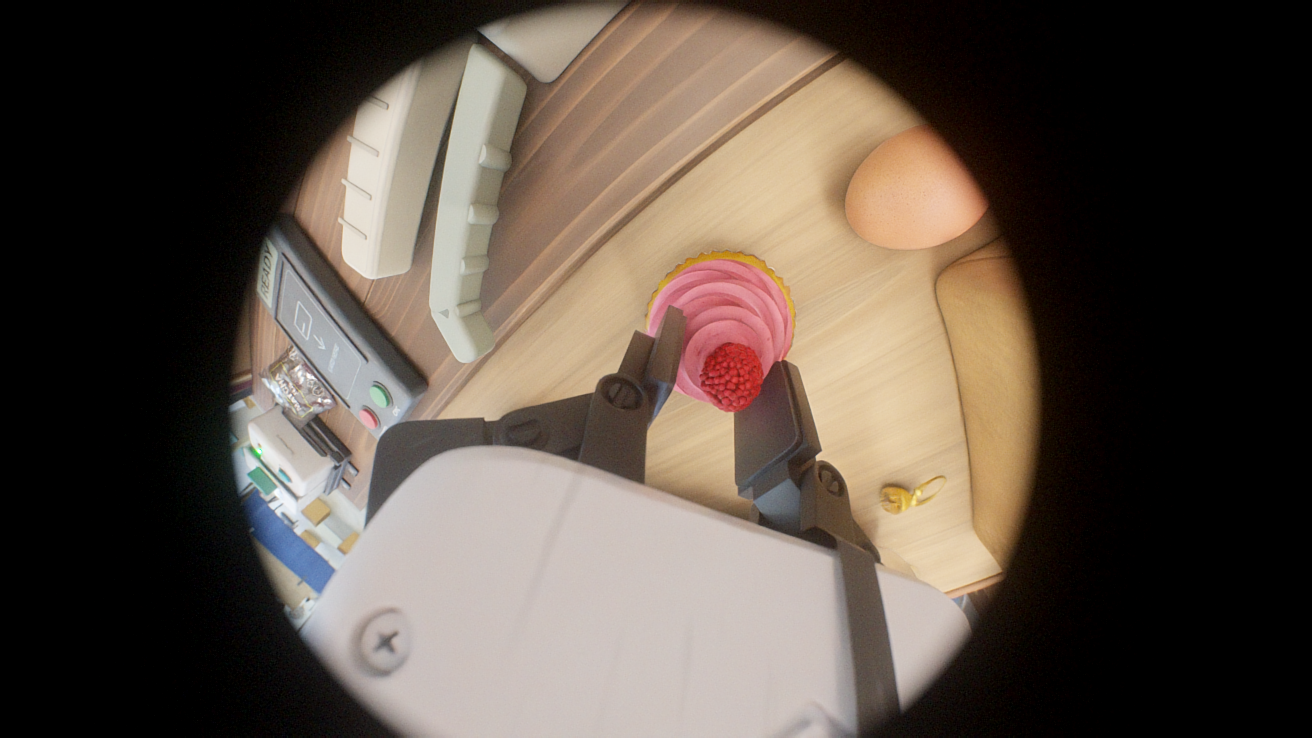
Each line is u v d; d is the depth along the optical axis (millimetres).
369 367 156
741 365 82
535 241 122
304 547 2121
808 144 100
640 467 52
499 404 208
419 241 132
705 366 90
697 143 92
